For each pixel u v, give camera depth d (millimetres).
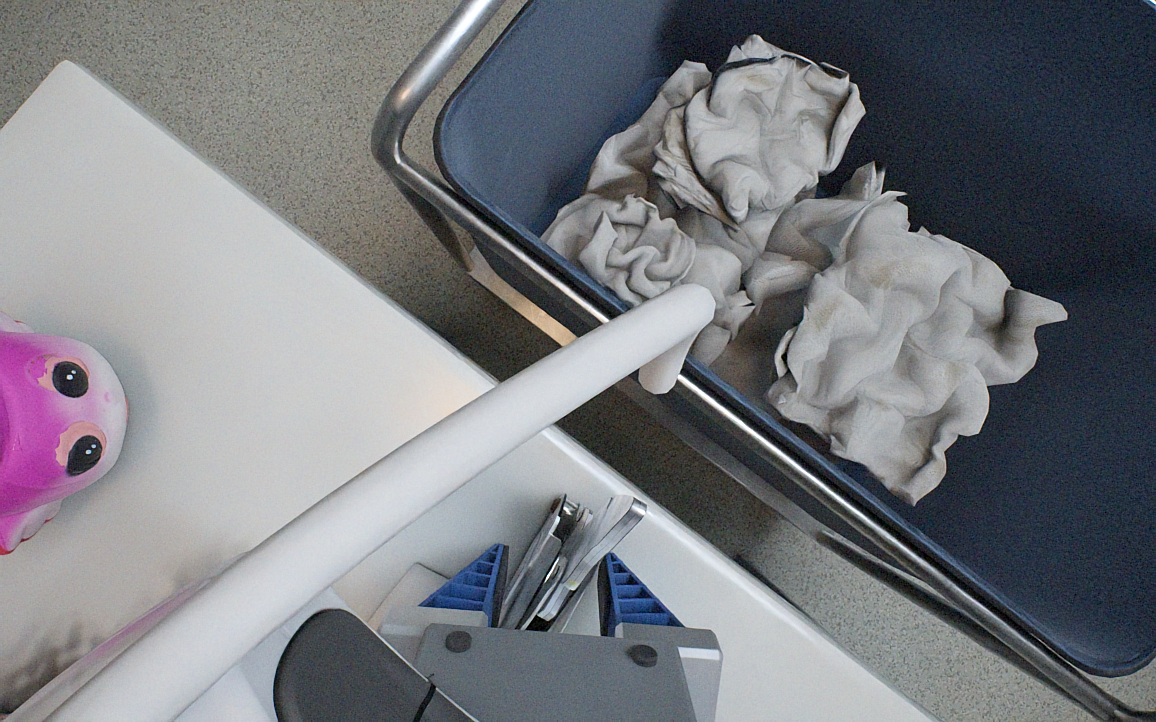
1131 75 569
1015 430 769
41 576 238
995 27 616
